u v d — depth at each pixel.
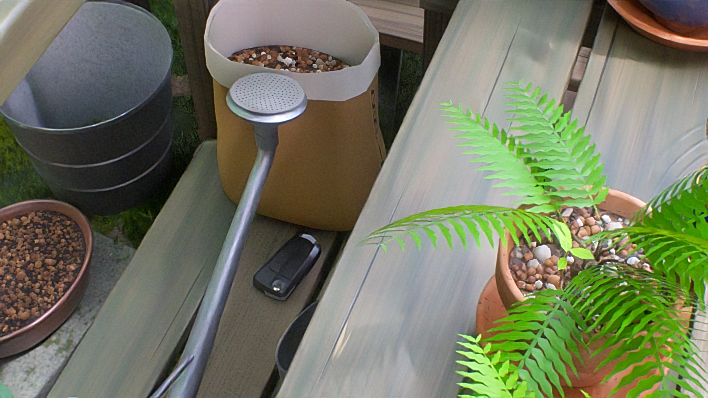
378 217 0.605
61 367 1.047
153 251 0.984
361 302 0.568
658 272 0.456
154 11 1.403
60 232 1.096
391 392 0.534
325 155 0.901
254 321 0.934
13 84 0.249
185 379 0.800
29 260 1.073
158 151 1.147
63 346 1.058
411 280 0.577
